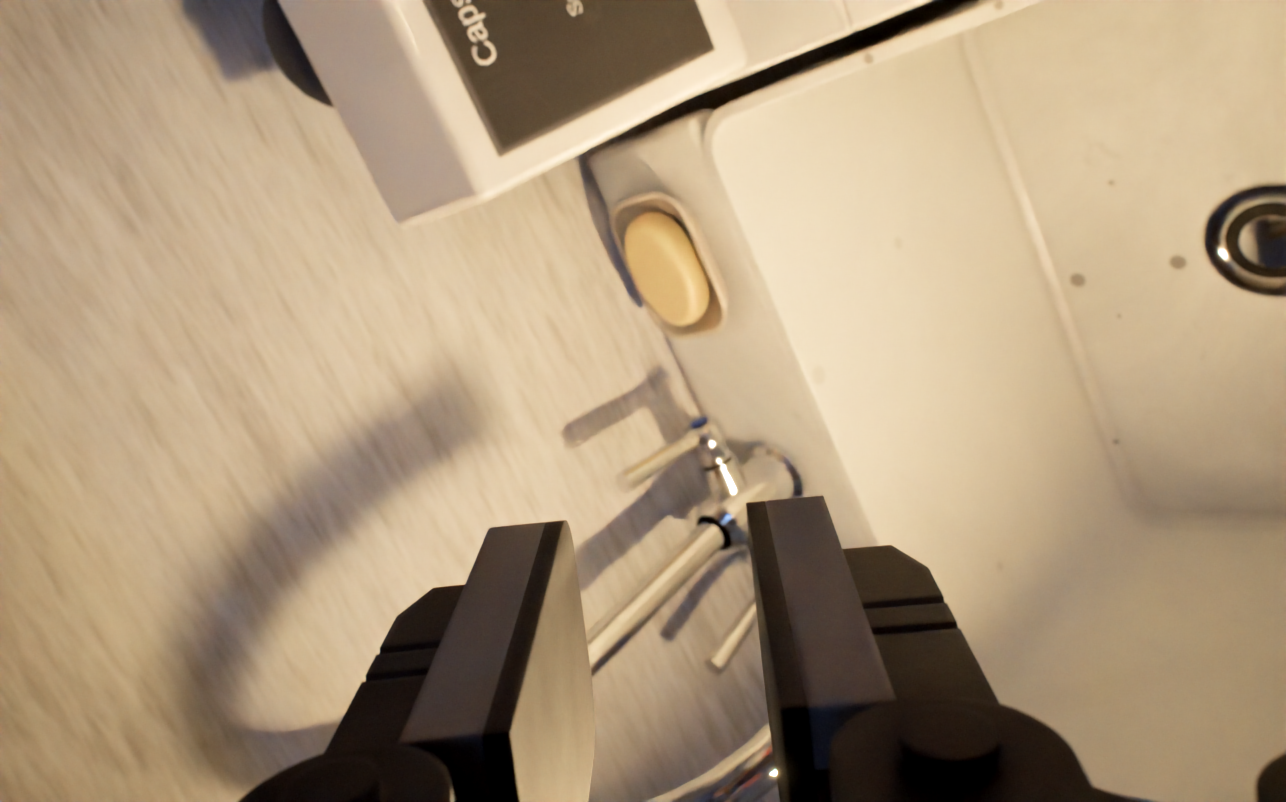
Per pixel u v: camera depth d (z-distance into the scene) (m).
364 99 0.596
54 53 0.618
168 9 0.660
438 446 0.745
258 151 0.685
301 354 0.689
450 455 0.751
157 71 0.651
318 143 0.711
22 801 0.577
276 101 0.696
